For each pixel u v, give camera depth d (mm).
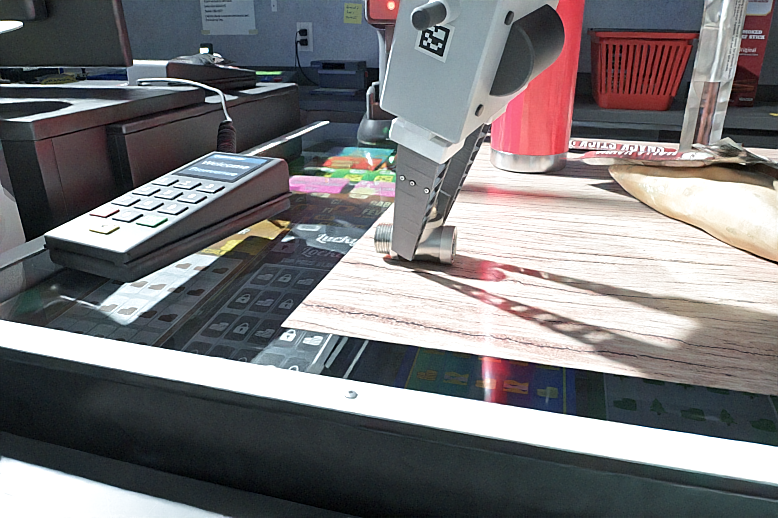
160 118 594
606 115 1749
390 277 357
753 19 1759
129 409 269
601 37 1694
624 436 217
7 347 278
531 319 306
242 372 258
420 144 287
